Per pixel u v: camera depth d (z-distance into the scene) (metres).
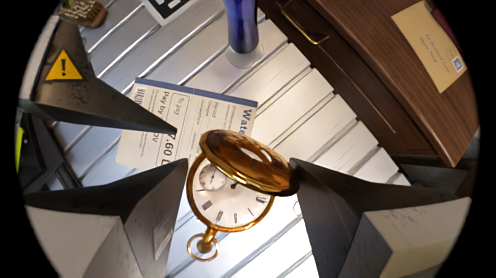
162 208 0.065
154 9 0.332
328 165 0.313
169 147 0.318
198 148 0.317
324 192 0.063
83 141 0.323
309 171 0.078
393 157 0.982
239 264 0.320
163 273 0.063
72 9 0.302
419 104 0.312
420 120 0.316
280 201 0.312
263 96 0.320
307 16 0.396
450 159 0.306
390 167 0.310
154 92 0.323
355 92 0.442
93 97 0.077
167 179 0.071
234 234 0.311
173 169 0.079
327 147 0.326
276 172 0.077
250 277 0.307
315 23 0.392
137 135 0.320
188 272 0.309
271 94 0.320
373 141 0.313
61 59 0.068
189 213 0.326
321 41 0.388
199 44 0.326
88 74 0.076
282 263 0.307
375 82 0.371
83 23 0.319
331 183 0.064
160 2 0.332
